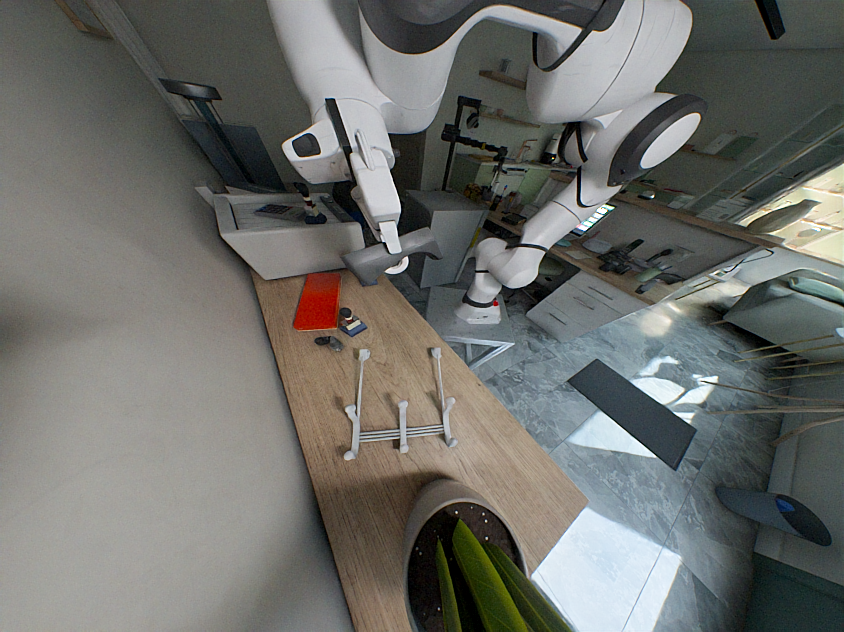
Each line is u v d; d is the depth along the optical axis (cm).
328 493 32.1
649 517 92.9
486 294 66.3
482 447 39.6
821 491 98.0
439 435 40.0
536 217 46.0
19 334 13.4
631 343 174.5
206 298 36.2
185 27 124.3
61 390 13.8
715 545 89.3
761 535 93.0
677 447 116.5
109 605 11.1
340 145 21.0
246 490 22.6
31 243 16.7
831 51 213.2
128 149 39.4
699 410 136.9
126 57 73.7
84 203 23.5
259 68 147.9
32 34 31.6
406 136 260.8
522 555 22.1
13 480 10.5
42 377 13.3
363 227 216.3
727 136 273.5
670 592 77.8
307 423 38.3
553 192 157.3
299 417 38.8
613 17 17.9
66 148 25.5
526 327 170.1
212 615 14.6
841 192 228.7
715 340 194.4
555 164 342.9
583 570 78.6
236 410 27.9
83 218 22.4
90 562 11.2
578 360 152.7
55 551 10.5
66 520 11.3
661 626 71.9
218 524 18.2
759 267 289.2
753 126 262.8
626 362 158.2
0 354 12.3
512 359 144.8
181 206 47.6
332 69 18.3
